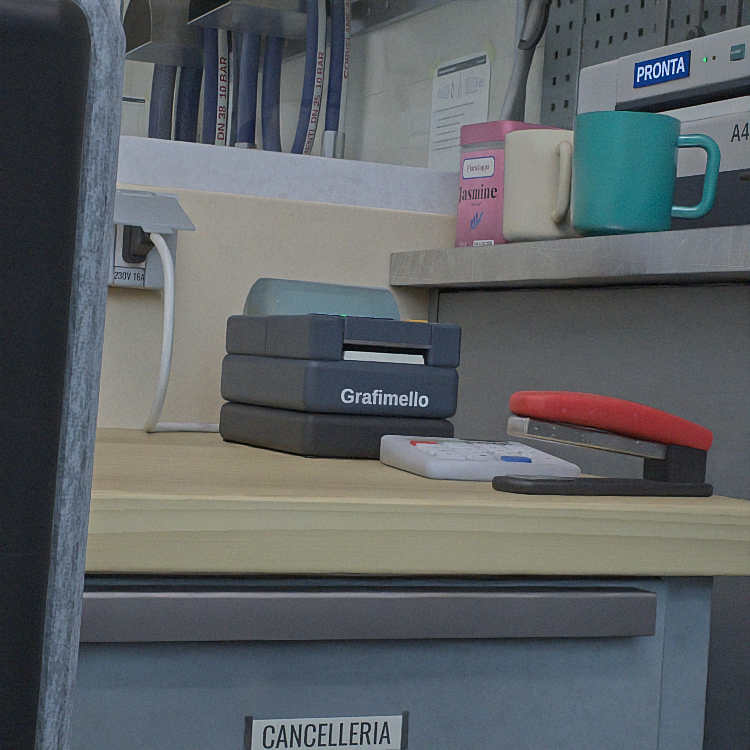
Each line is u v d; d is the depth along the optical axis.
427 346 1.246
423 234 1.612
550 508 0.942
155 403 1.357
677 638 1.031
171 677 0.885
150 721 0.881
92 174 0.359
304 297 1.312
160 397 1.353
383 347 1.322
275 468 1.084
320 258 1.571
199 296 1.527
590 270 1.272
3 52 0.320
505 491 0.996
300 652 0.913
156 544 0.853
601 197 1.303
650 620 0.968
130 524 0.848
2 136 0.322
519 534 0.935
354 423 1.226
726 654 1.164
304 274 1.566
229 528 0.868
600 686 0.987
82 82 0.329
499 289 1.549
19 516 0.332
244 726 0.901
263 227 1.549
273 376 1.270
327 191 1.611
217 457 1.162
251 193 1.581
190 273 1.523
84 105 0.331
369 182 1.628
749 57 1.390
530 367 1.428
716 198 1.421
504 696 0.962
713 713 1.173
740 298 1.170
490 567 0.928
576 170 1.324
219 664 0.895
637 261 1.214
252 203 1.544
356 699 0.926
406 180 1.643
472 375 1.522
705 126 1.441
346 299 1.327
